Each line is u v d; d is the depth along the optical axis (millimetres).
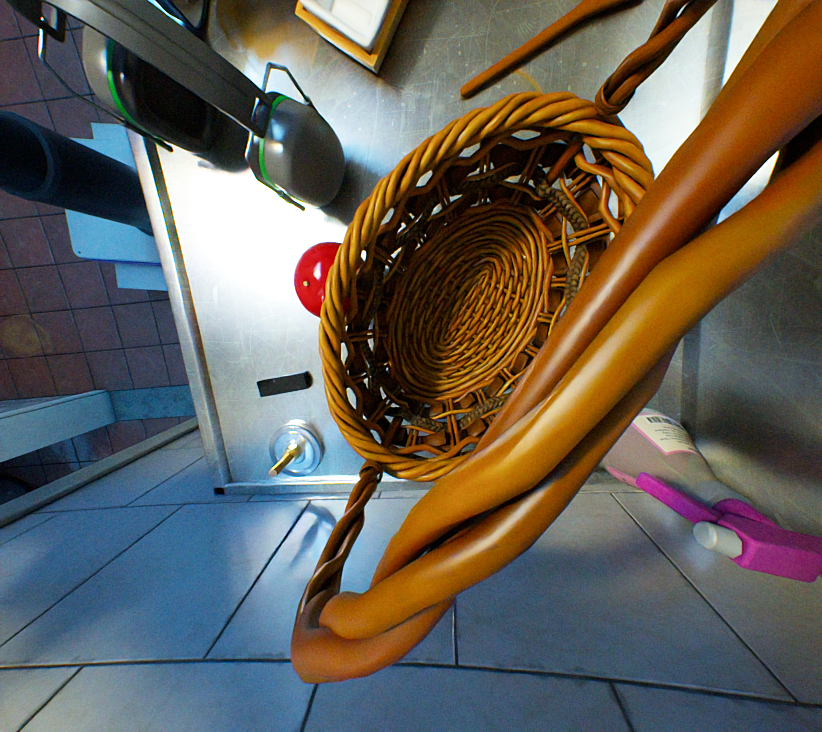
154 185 415
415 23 357
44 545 433
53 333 1527
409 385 422
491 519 53
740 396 326
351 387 321
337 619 76
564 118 236
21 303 1516
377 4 338
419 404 404
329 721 212
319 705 220
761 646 233
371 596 65
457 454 329
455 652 242
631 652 232
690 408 387
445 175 299
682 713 202
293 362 446
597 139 238
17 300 1516
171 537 411
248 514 439
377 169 388
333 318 281
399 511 410
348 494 461
